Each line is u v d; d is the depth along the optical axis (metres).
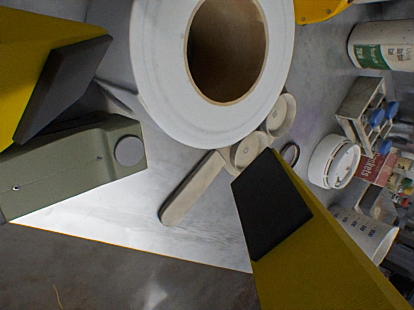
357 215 0.639
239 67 0.228
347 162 0.549
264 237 0.062
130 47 0.145
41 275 1.239
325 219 0.053
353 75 0.520
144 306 1.755
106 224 0.298
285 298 0.052
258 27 0.201
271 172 0.074
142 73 0.153
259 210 0.069
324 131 0.528
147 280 1.685
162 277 1.762
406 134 0.690
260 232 0.065
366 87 0.511
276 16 0.198
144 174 0.305
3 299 1.172
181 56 0.163
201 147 0.201
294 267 0.054
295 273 0.053
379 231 0.584
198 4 0.158
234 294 2.457
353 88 0.527
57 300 1.338
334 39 0.439
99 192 0.279
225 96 0.215
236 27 0.219
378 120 0.495
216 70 0.251
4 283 1.150
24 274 1.189
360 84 0.521
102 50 0.062
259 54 0.211
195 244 0.406
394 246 2.791
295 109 0.408
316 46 0.416
